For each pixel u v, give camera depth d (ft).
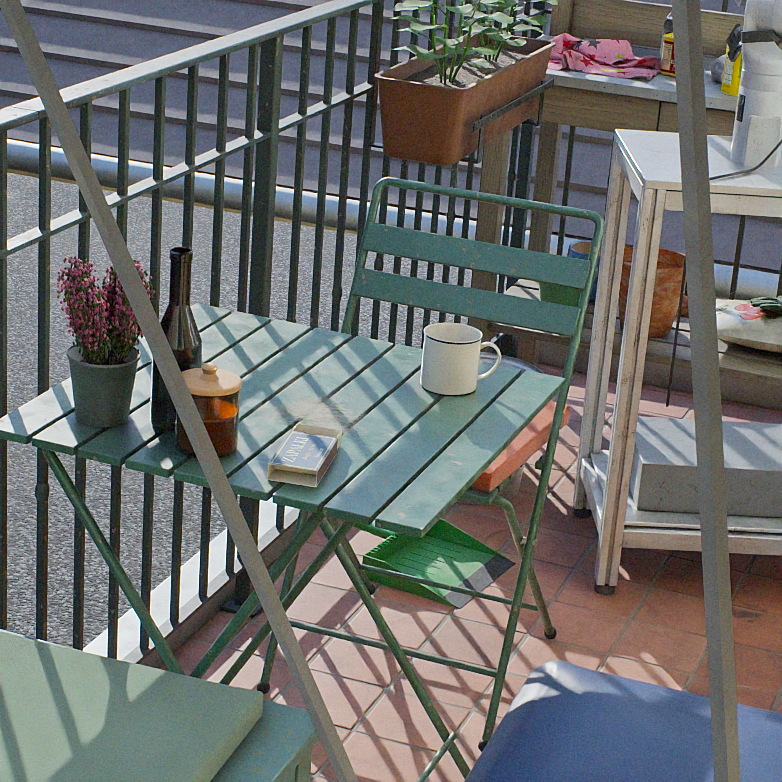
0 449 8.625
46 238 8.627
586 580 12.464
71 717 7.257
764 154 11.796
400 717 10.680
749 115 11.740
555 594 12.253
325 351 9.225
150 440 8.071
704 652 11.666
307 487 7.717
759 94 11.675
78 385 8.075
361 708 10.738
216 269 10.410
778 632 11.968
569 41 14.140
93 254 17.736
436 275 17.877
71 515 12.438
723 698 0.499
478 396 8.822
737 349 14.247
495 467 9.996
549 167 15.289
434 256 10.795
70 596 11.397
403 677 11.109
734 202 11.385
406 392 8.797
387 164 12.593
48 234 8.591
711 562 0.493
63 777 6.873
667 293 14.180
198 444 0.660
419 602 12.001
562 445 14.608
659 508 12.334
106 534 12.213
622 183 12.551
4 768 6.900
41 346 8.810
